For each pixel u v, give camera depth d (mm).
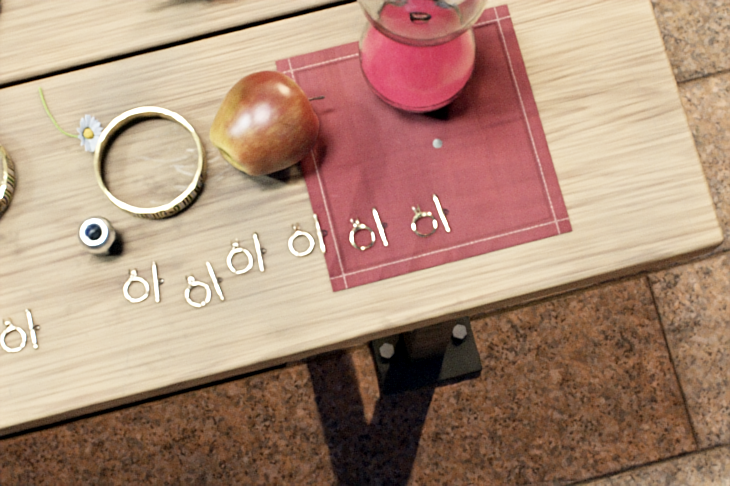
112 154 863
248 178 859
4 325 842
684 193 855
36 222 855
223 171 860
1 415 831
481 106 866
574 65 872
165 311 843
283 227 853
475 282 845
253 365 844
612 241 850
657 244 849
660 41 875
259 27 880
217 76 873
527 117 865
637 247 849
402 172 858
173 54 876
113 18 881
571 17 879
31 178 860
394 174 858
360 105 867
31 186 859
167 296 845
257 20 882
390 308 842
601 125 864
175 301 844
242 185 858
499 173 857
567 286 861
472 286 845
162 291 845
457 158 860
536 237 849
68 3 883
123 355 838
